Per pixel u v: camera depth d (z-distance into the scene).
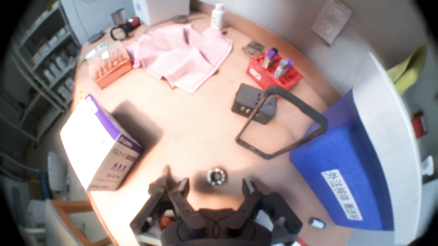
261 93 0.236
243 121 0.246
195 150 0.211
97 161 0.109
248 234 0.070
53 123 0.824
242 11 0.362
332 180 0.143
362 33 0.130
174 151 0.205
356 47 0.165
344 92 0.261
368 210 0.082
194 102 0.250
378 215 0.062
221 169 0.204
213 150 0.215
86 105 0.135
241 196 0.188
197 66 0.274
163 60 0.281
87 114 0.130
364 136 0.080
